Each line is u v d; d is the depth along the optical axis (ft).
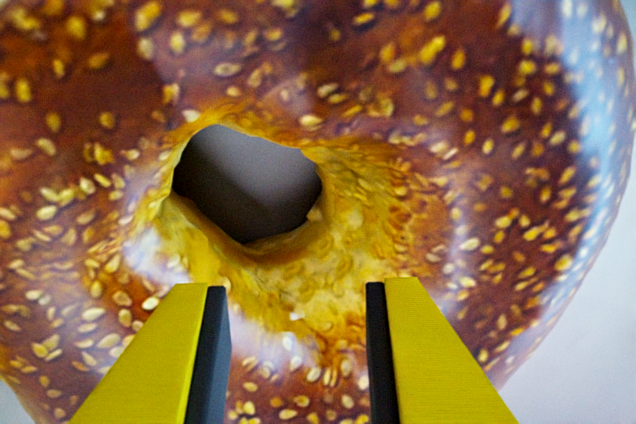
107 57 0.299
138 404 0.263
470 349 0.426
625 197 0.562
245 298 0.405
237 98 0.327
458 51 0.334
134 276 0.360
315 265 0.431
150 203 0.354
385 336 0.298
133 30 0.296
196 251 0.386
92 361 0.367
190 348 0.289
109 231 0.342
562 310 0.454
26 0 0.285
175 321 0.304
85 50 0.297
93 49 0.297
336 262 0.428
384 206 0.396
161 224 0.371
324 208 0.433
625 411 0.719
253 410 0.408
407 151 0.361
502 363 0.441
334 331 0.422
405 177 0.375
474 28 0.332
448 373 0.271
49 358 0.363
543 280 0.414
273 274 0.431
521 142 0.365
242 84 0.321
